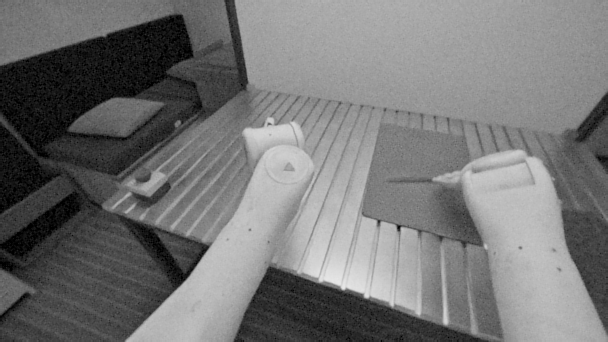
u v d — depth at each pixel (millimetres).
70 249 1417
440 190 702
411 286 511
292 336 1089
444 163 787
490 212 333
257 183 353
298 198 358
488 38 802
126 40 1737
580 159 800
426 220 627
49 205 1378
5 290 1112
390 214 642
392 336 1084
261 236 324
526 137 893
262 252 319
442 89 941
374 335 1088
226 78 1519
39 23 1379
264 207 339
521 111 900
